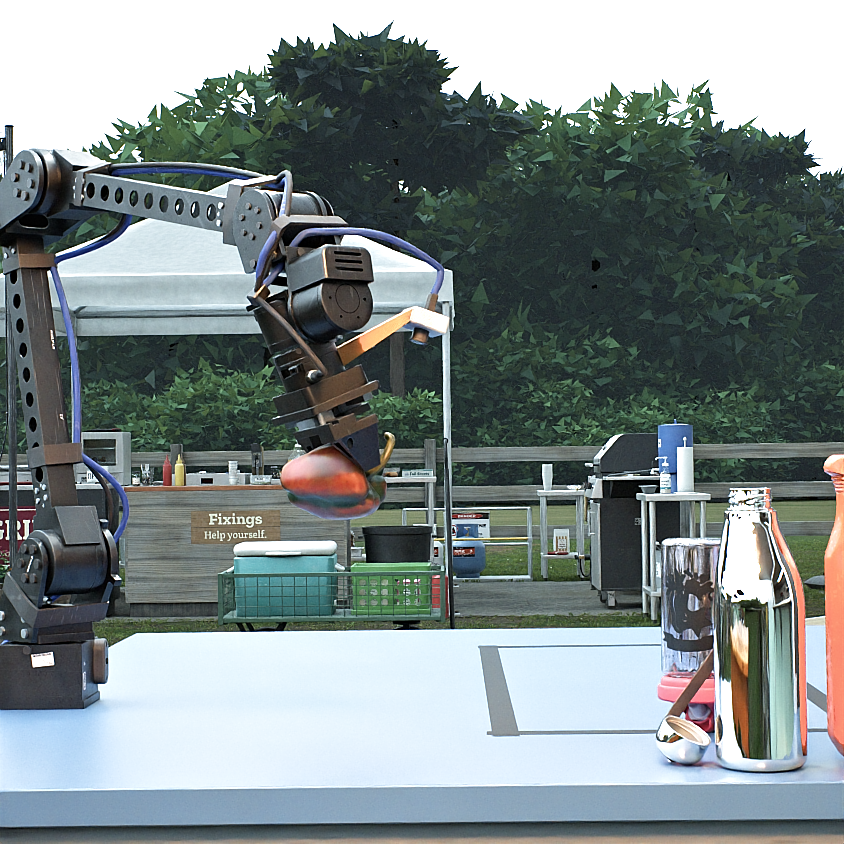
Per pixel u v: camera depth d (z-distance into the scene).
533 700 2.179
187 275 14.017
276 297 1.847
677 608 1.881
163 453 19.433
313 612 9.531
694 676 1.741
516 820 1.618
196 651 2.803
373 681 2.388
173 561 14.091
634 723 1.979
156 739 1.910
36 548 2.141
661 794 1.616
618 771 1.676
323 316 1.803
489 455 19.392
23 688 2.158
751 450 19.360
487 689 2.287
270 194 1.865
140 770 1.718
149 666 2.604
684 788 1.615
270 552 9.519
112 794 1.625
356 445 1.823
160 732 1.960
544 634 3.000
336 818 1.621
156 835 1.634
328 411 1.842
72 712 2.129
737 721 1.661
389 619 9.420
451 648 2.796
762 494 1.691
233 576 9.433
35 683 2.157
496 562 20.863
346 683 2.371
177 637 3.035
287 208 1.842
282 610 9.434
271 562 9.531
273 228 1.833
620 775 1.655
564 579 17.927
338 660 2.648
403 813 1.620
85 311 17.212
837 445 19.351
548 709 2.098
